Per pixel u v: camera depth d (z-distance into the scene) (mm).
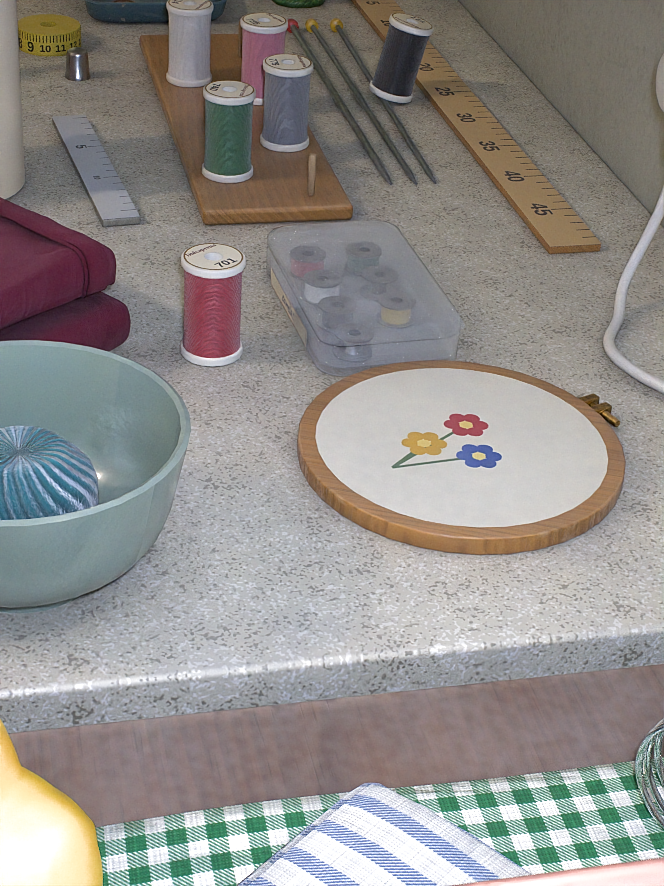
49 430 668
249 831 525
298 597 634
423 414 741
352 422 731
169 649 603
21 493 594
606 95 1034
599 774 557
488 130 1058
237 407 753
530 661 627
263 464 714
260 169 968
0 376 658
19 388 661
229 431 735
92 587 592
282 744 564
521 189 978
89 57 1144
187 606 625
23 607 615
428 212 954
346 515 681
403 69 1086
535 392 764
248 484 699
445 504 680
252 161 978
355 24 1243
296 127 987
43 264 740
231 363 788
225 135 933
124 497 566
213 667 596
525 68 1178
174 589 634
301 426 726
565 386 788
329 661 604
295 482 703
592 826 536
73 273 747
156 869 509
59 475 602
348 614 627
